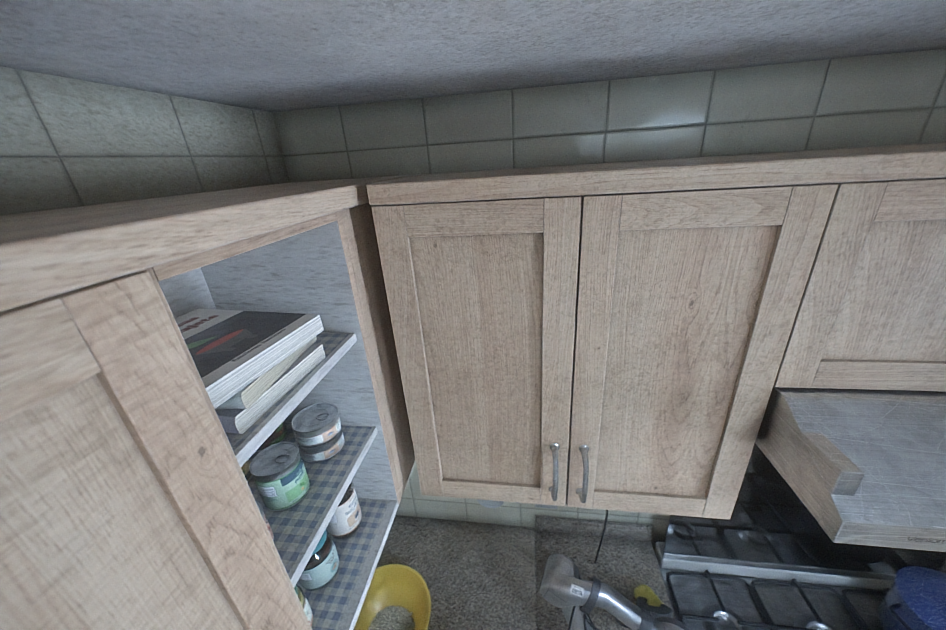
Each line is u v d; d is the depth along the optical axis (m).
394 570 1.111
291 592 0.424
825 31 0.493
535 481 0.793
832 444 0.536
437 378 0.716
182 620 0.299
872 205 0.488
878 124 0.705
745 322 0.585
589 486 0.766
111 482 0.249
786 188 0.494
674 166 0.499
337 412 0.673
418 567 1.208
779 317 0.566
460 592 1.130
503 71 0.600
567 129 0.783
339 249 0.590
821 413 0.575
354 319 0.641
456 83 0.669
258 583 0.372
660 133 0.762
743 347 0.602
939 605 0.877
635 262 0.570
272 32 0.366
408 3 0.321
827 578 1.093
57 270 0.212
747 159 0.541
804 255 0.525
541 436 0.729
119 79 0.497
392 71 0.552
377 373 0.718
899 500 0.494
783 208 0.504
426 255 0.614
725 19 0.418
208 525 0.315
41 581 0.213
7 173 0.418
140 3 0.289
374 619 1.065
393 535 1.317
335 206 0.519
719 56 0.596
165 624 0.285
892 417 0.559
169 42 0.375
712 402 0.652
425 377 0.709
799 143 0.735
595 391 0.668
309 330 0.523
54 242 0.210
